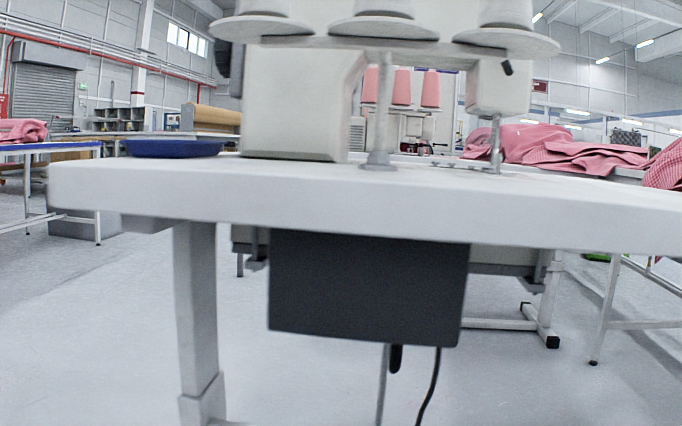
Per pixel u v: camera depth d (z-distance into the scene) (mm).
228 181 330
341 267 387
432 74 1681
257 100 563
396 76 1709
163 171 334
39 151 2229
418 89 5272
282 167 412
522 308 2212
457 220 315
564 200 304
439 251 375
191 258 521
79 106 11486
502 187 343
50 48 9202
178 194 336
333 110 555
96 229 2951
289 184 325
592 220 303
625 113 19035
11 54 8133
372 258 383
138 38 13959
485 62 537
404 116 1869
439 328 386
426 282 381
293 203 327
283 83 556
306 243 387
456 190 312
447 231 317
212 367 602
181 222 473
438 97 1699
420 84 5259
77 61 10496
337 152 570
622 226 301
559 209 305
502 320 1986
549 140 2913
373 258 383
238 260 2544
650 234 298
